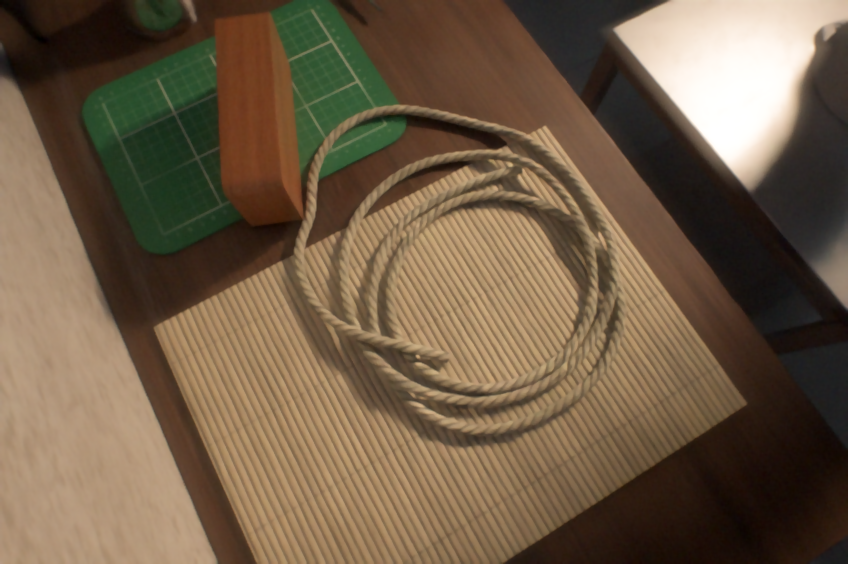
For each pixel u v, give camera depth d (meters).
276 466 0.360
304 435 0.365
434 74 0.456
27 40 0.467
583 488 0.355
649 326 0.388
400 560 0.343
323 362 0.380
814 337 0.588
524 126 0.441
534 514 0.351
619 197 0.423
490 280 0.398
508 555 0.344
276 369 0.379
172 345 0.383
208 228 0.412
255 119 0.360
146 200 0.419
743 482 0.361
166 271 0.405
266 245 0.411
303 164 0.428
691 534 0.351
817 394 1.176
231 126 0.358
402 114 0.438
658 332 0.386
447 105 0.447
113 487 0.285
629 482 0.361
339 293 0.389
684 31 0.629
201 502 0.357
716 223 0.951
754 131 0.589
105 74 0.456
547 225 0.411
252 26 0.382
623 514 0.355
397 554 0.344
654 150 0.994
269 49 0.376
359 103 0.444
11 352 0.264
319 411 0.370
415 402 0.365
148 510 0.304
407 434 0.366
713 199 0.965
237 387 0.375
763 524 0.353
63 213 0.407
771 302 1.031
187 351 0.382
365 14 0.475
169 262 0.407
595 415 0.369
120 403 0.339
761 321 1.225
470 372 0.378
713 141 0.585
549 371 0.371
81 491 0.259
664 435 0.365
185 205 0.418
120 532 0.270
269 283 0.397
